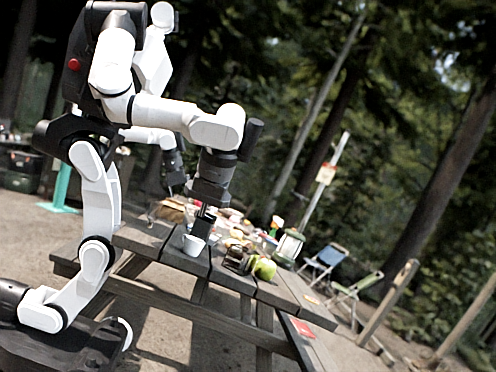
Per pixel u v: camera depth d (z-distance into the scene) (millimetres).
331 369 1392
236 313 2758
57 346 1283
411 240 5975
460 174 4795
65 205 4155
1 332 1228
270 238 1548
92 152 835
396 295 2977
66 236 2990
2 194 3783
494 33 3008
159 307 1538
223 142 531
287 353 1599
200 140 538
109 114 552
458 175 4818
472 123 4135
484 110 3830
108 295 1571
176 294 2627
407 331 4739
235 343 2252
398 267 6370
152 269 2955
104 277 1209
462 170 4733
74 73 682
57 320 1201
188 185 700
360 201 5664
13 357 1168
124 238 837
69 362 1229
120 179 3942
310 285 4895
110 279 1478
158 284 2683
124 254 3063
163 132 1103
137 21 493
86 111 763
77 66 654
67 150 852
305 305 911
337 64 4678
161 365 1721
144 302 1531
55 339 1315
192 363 1848
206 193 690
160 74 712
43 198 4080
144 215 1205
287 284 1060
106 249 1016
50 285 2045
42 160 4055
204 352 1994
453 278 4392
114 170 987
